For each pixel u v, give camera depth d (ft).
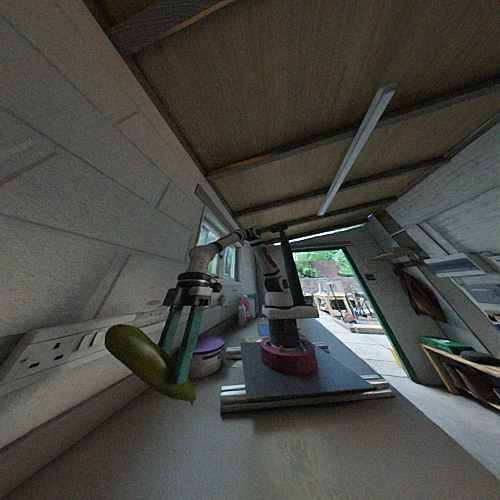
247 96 2.046
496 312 3.386
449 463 0.583
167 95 1.903
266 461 0.599
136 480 0.545
